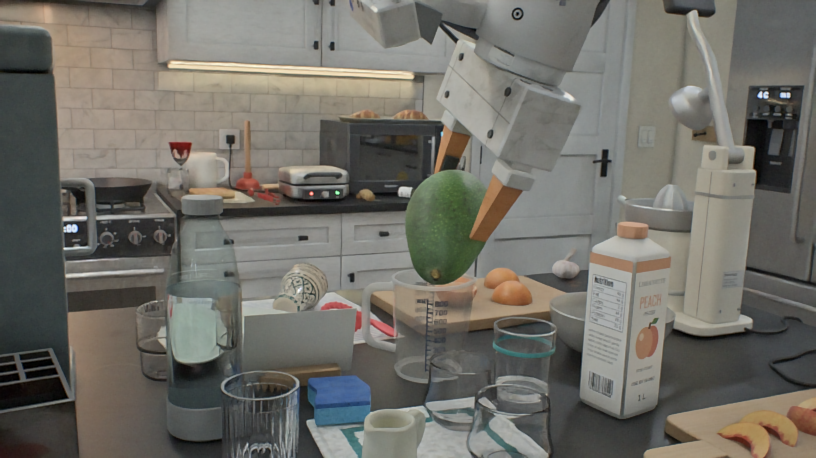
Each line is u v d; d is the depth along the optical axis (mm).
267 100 3154
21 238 792
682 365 1121
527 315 1301
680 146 4135
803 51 2592
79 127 2868
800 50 2602
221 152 3111
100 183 2619
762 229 2779
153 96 2960
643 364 921
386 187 2987
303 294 1288
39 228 798
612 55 3878
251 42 2756
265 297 1425
